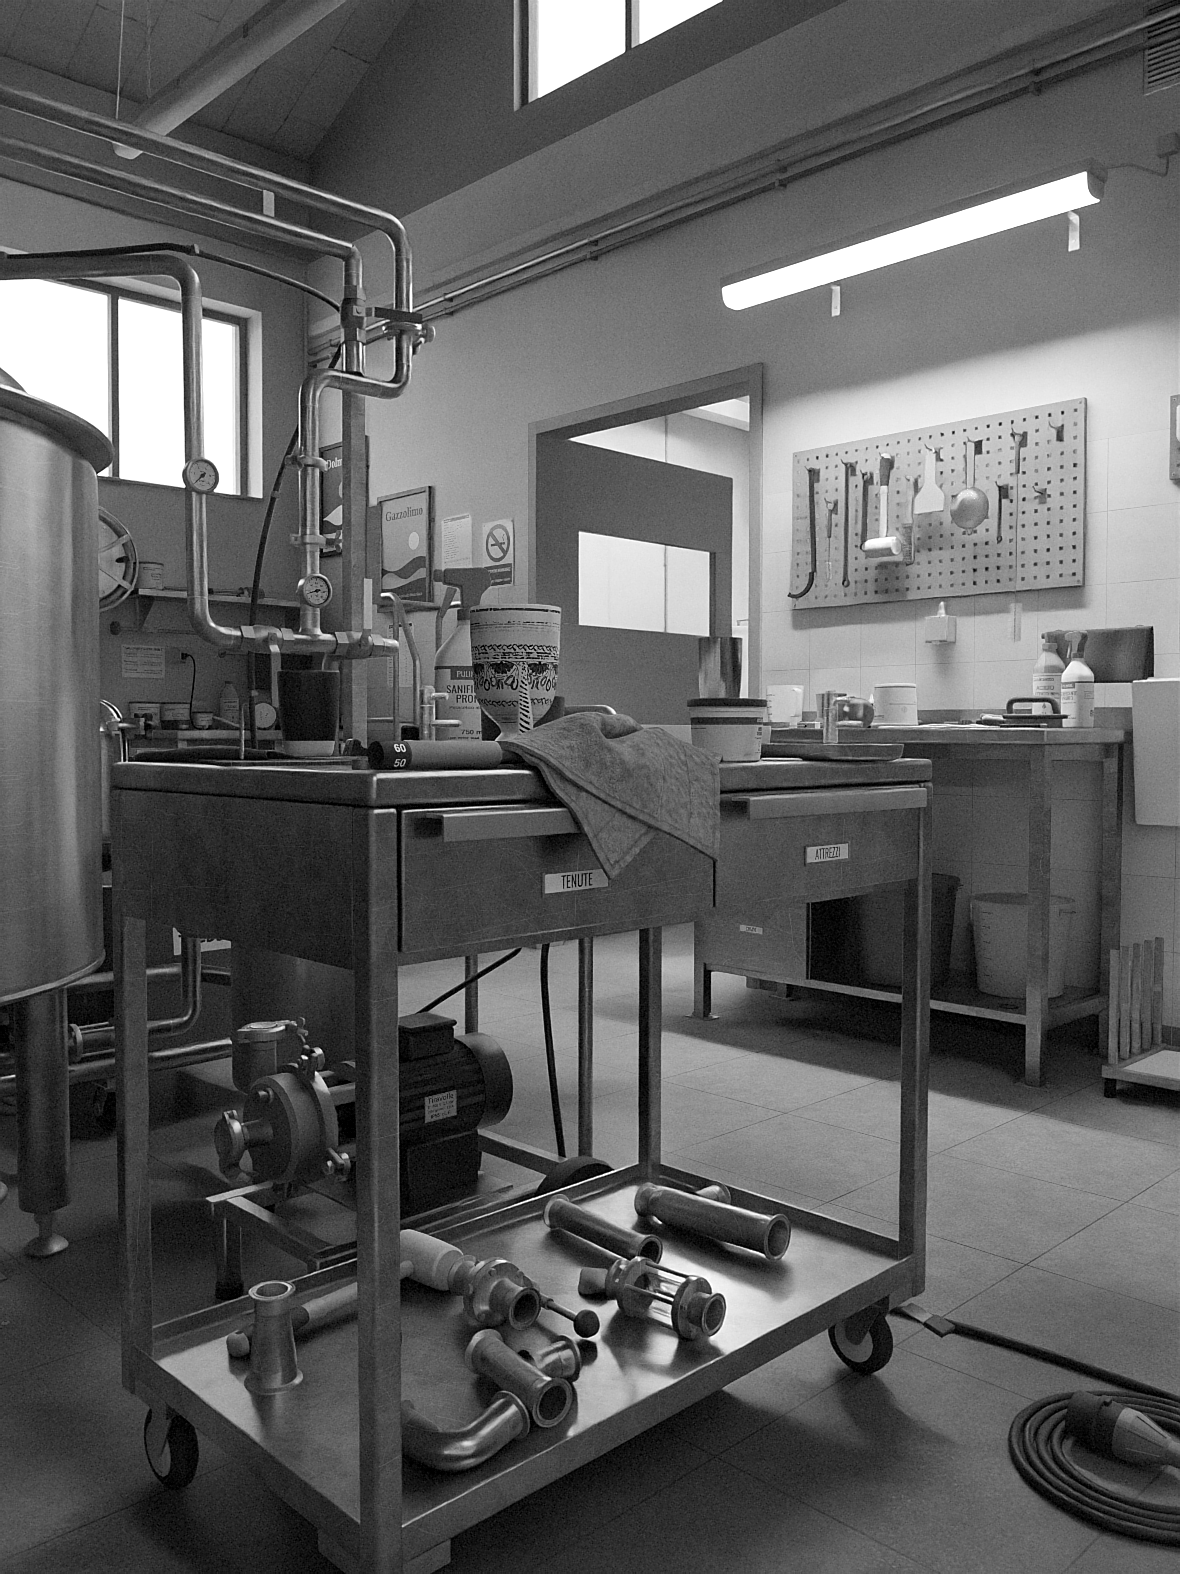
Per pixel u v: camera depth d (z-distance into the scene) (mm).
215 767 1259
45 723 1981
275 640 2422
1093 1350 1799
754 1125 2853
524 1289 1497
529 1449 1268
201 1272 2062
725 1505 1436
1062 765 3584
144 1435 1487
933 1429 1594
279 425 6254
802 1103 3023
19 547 1915
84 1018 2750
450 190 5487
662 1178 2052
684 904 1347
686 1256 1744
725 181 4396
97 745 2214
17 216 5343
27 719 1937
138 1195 1439
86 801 2130
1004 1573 1315
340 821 1096
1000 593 3705
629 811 1230
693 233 4507
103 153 5558
